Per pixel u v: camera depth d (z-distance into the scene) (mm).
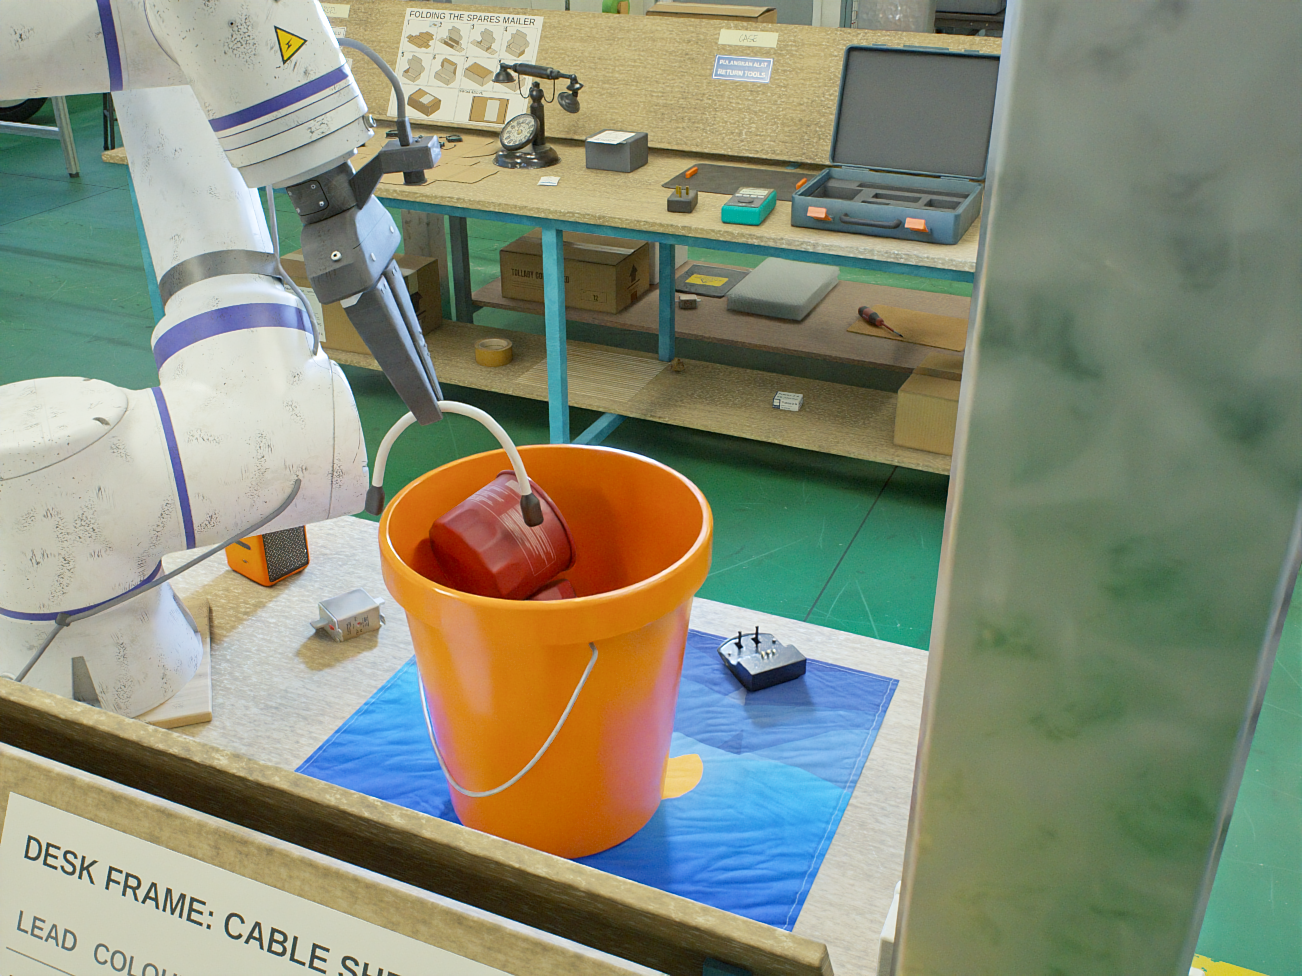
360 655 1324
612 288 3913
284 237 5333
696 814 1114
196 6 798
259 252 1279
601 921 671
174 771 758
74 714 748
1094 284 348
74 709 750
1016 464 379
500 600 905
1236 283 333
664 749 1071
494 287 4169
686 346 4254
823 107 3085
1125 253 341
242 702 1255
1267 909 2077
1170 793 405
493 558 1020
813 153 3089
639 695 991
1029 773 423
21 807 705
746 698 1259
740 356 4176
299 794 690
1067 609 392
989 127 2745
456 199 2891
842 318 3917
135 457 1147
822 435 3243
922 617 2828
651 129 3240
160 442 1157
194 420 1174
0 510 1110
